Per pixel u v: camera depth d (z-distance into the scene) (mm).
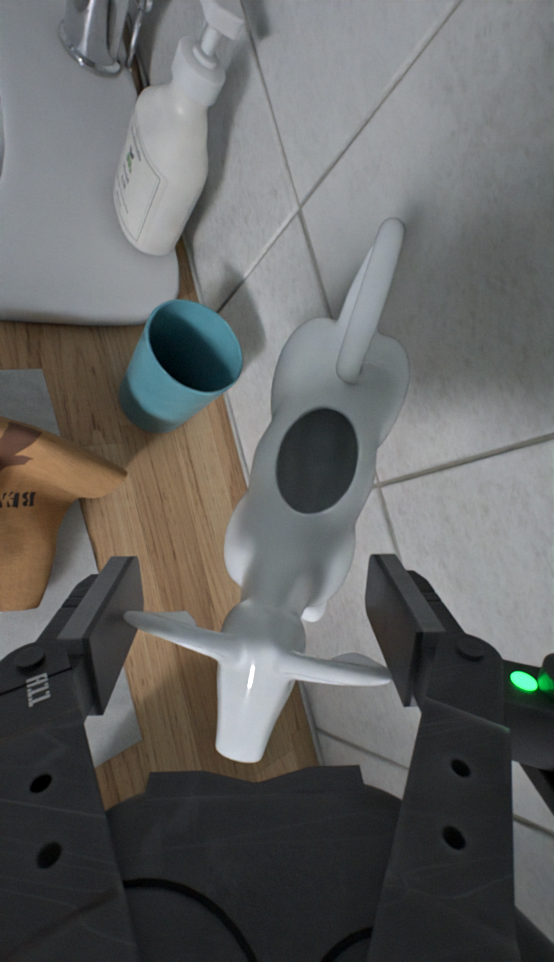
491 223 187
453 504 225
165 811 53
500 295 189
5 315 295
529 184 173
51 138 332
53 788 50
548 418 182
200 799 55
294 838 51
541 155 168
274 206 301
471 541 221
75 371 325
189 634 102
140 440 342
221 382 311
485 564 216
